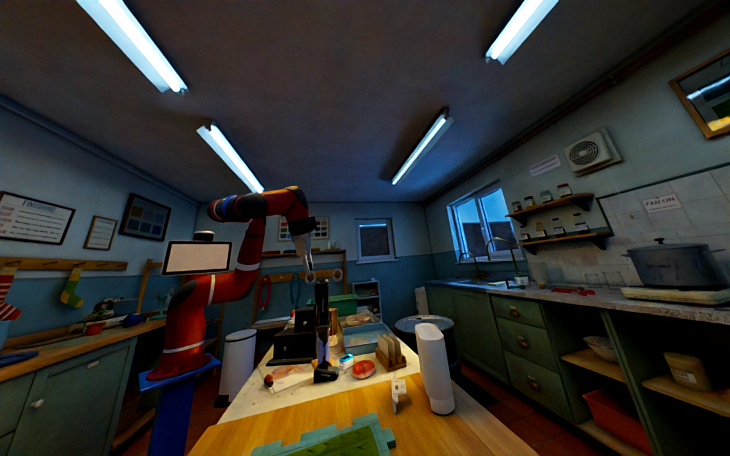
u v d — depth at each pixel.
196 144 1.941
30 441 0.974
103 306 1.868
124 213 2.088
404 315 3.606
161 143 1.883
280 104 1.574
